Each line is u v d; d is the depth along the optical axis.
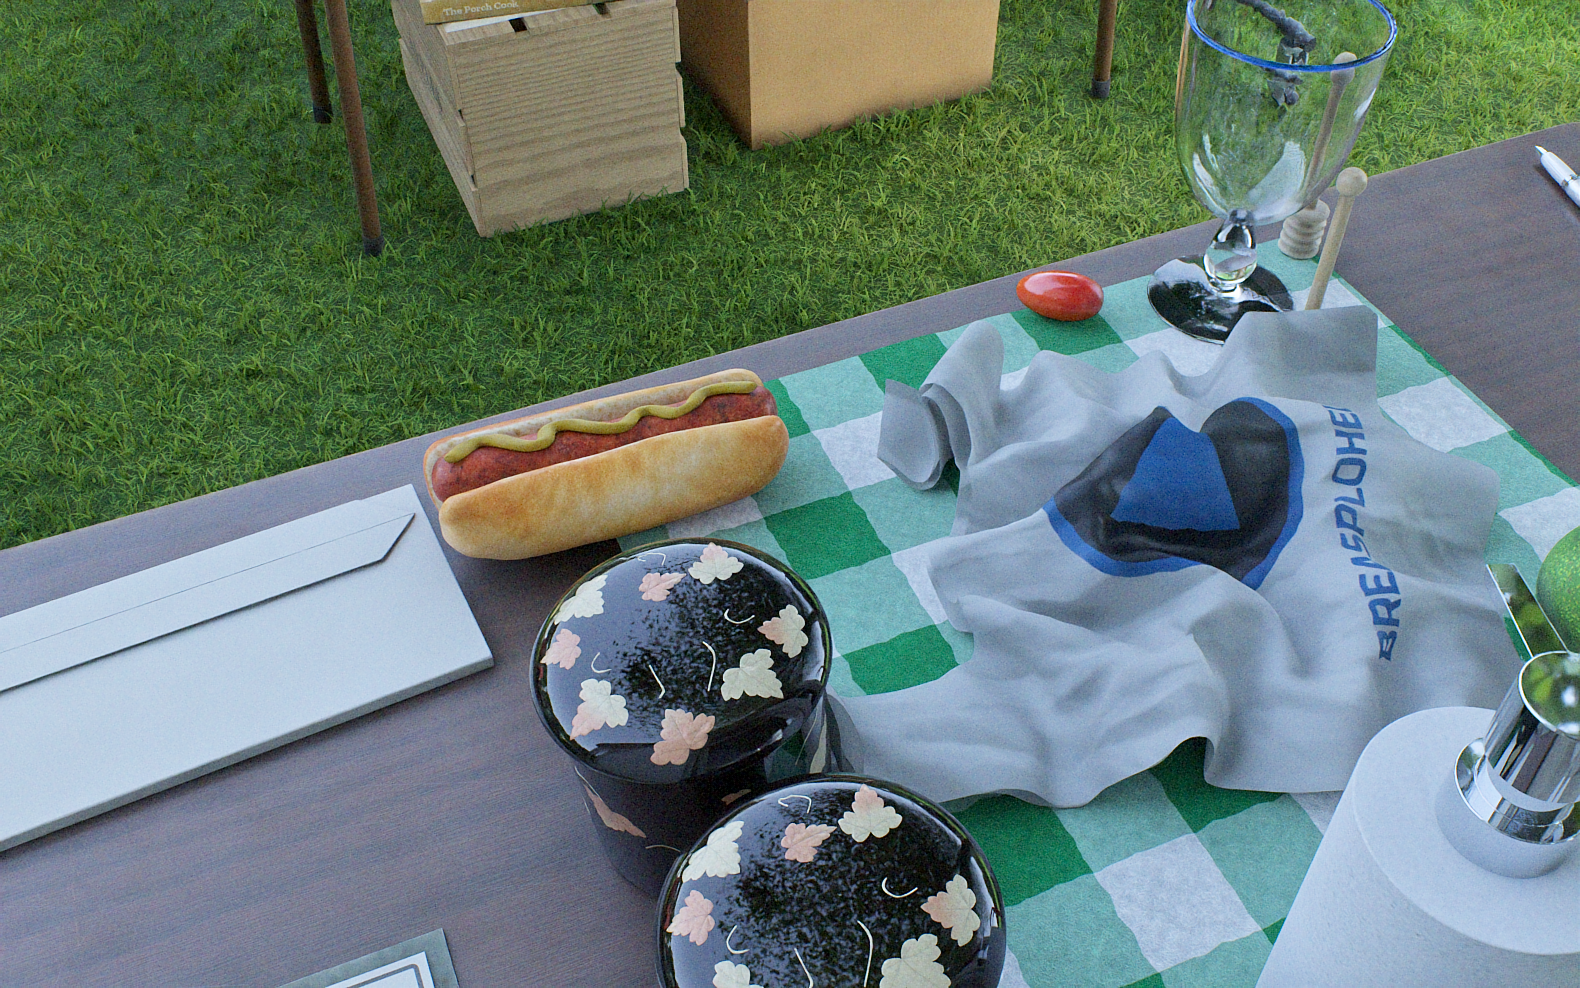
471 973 0.504
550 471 0.599
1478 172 0.829
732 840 0.425
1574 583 0.553
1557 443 0.678
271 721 0.570
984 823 0.538
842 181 2.106
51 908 0.523
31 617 0.606
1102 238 2.008
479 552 0.604
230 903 0.524
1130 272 0.769
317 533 0.636
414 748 0.568
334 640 0.597
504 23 1.873
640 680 0.463
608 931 0.515
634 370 1.849
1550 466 0.662
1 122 2.241
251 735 0.565
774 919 0.405
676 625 0.475
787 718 0.457
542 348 1.877
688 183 2.114
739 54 2.104
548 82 1.924
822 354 0.727
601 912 0.520
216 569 0.622
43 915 0.521
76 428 1.785
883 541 0.635
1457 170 0.830
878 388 0.703
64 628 0.601
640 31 1.926
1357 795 0.386
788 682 0.461
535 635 0.606
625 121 2.006
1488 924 0.360
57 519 1.681
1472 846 0.369
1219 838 0.532
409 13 2.062
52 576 0.632
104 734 0.566
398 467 0.675
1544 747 0.340
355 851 0.538
